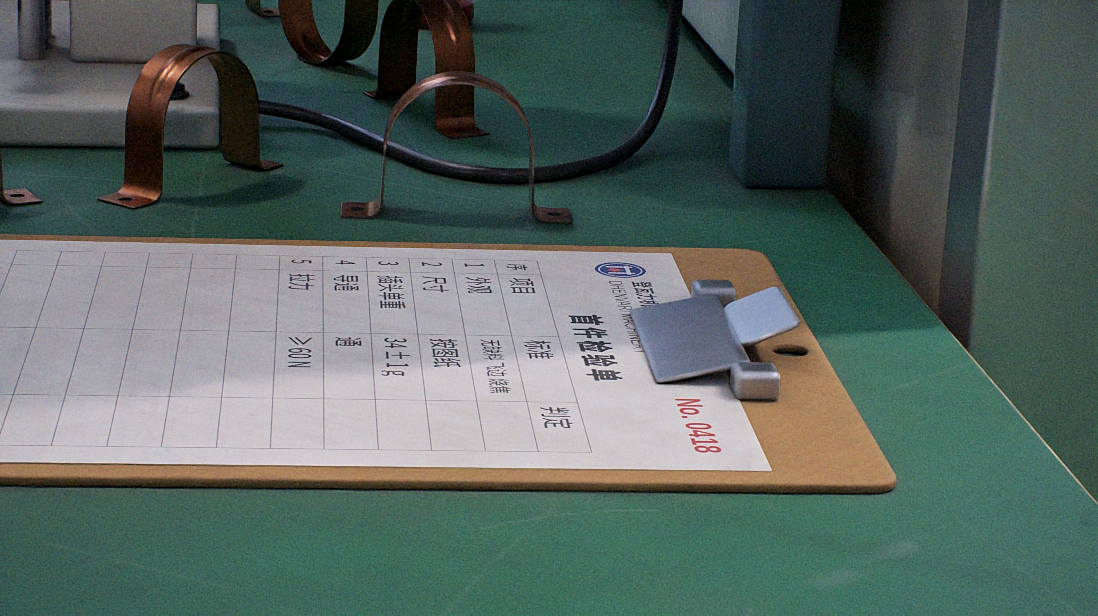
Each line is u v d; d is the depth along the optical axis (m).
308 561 0.627
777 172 0.992
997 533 0.666
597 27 1.289
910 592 0.627
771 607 0.614
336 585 0.614
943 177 0.909
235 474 0.672
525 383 0.752
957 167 0.875
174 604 0.599
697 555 0.643
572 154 1.034
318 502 0.664
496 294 0.835
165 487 0.669
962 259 0.868
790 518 0.669
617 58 1.219
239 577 0.616
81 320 0.788
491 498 0.673
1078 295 0.862
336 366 0.758
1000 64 0.832
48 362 0.749
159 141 0.929
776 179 0.993
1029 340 0.865
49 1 1.092
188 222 0.911
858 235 0.938
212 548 0.632
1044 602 0.625
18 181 0.953
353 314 0.807
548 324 0.808
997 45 0.831
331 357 0.766
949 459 0.717
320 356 0.767
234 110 0.979
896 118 0.973
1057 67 0.835
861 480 0.690
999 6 0.829
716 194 0.984
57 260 0.847
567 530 0.654
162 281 0.831
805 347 0.799
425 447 0.697
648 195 0.978
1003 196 0.847
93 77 1.048
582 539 0.649
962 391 0.774
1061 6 0.828
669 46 1.077
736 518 0.668
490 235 0.914
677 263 0.881
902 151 0.964
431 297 0.829
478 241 0.906
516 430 0.714
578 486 0.680
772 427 0.727
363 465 0.682
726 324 0.793
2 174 0.915
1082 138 0.844
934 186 0.920
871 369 0.790
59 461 0.674
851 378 0.781
